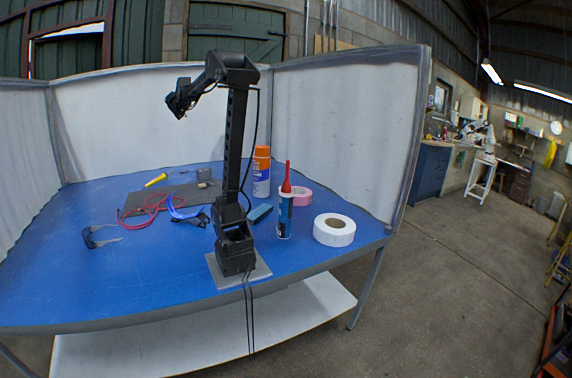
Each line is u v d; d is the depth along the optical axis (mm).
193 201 1044
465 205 2869
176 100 790
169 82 1305
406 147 777
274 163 1677
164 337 851
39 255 564
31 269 492
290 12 1605
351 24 1872
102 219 847
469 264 1616
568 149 1929
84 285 505
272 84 1590
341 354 1022
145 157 1434
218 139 1632
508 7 1902
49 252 593
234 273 617
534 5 1279
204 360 779
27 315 341
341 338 1119
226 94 1524
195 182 1267
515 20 2165
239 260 608
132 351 747
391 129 812
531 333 768
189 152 1578
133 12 1295
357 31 1935
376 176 945
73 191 1106
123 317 452
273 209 1013
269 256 717
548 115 2350
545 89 1946
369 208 1017
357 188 1062
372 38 2042
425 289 1415
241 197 1114
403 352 980
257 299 1122
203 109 1489
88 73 987
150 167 1475
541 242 1779
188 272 625
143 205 982
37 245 609
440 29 2591
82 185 1198
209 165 1587
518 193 3088
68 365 570
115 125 1246
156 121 1381
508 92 3192
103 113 1178
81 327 402
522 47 2357
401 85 718
